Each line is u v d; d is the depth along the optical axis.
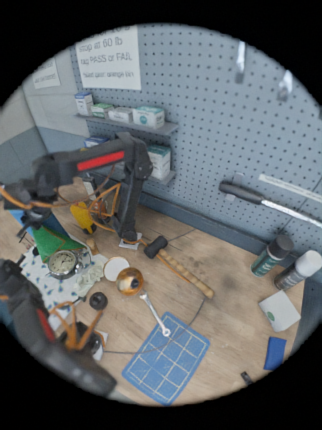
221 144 0.462
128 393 0.393
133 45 0.385
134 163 0.477
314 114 0.293
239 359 0.448
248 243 0.668
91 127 0.692
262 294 0.580
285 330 0.490
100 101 0.574
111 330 0.514
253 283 0.609
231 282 0.616
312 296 0.555
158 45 0.361
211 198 0.611
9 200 0.322
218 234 0.730
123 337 0.501
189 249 0.714
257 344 0.472
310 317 0.504
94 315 0.544
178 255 0.696
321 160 0.344
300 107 0.303
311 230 0.471
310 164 0.365
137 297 0.587
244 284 0.609
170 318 0.537
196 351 0.470
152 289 0.606
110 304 0.570
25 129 0.934
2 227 0.802
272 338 0.469
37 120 0.931
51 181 0.350
